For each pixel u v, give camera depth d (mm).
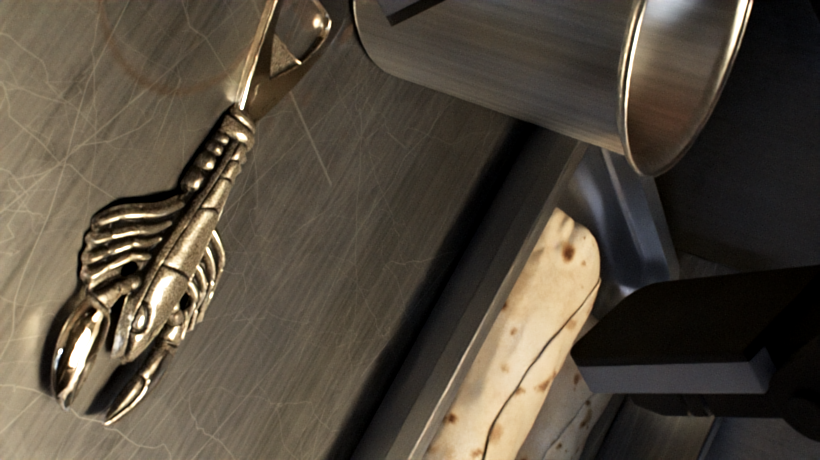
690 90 469
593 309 794
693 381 163
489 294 569
